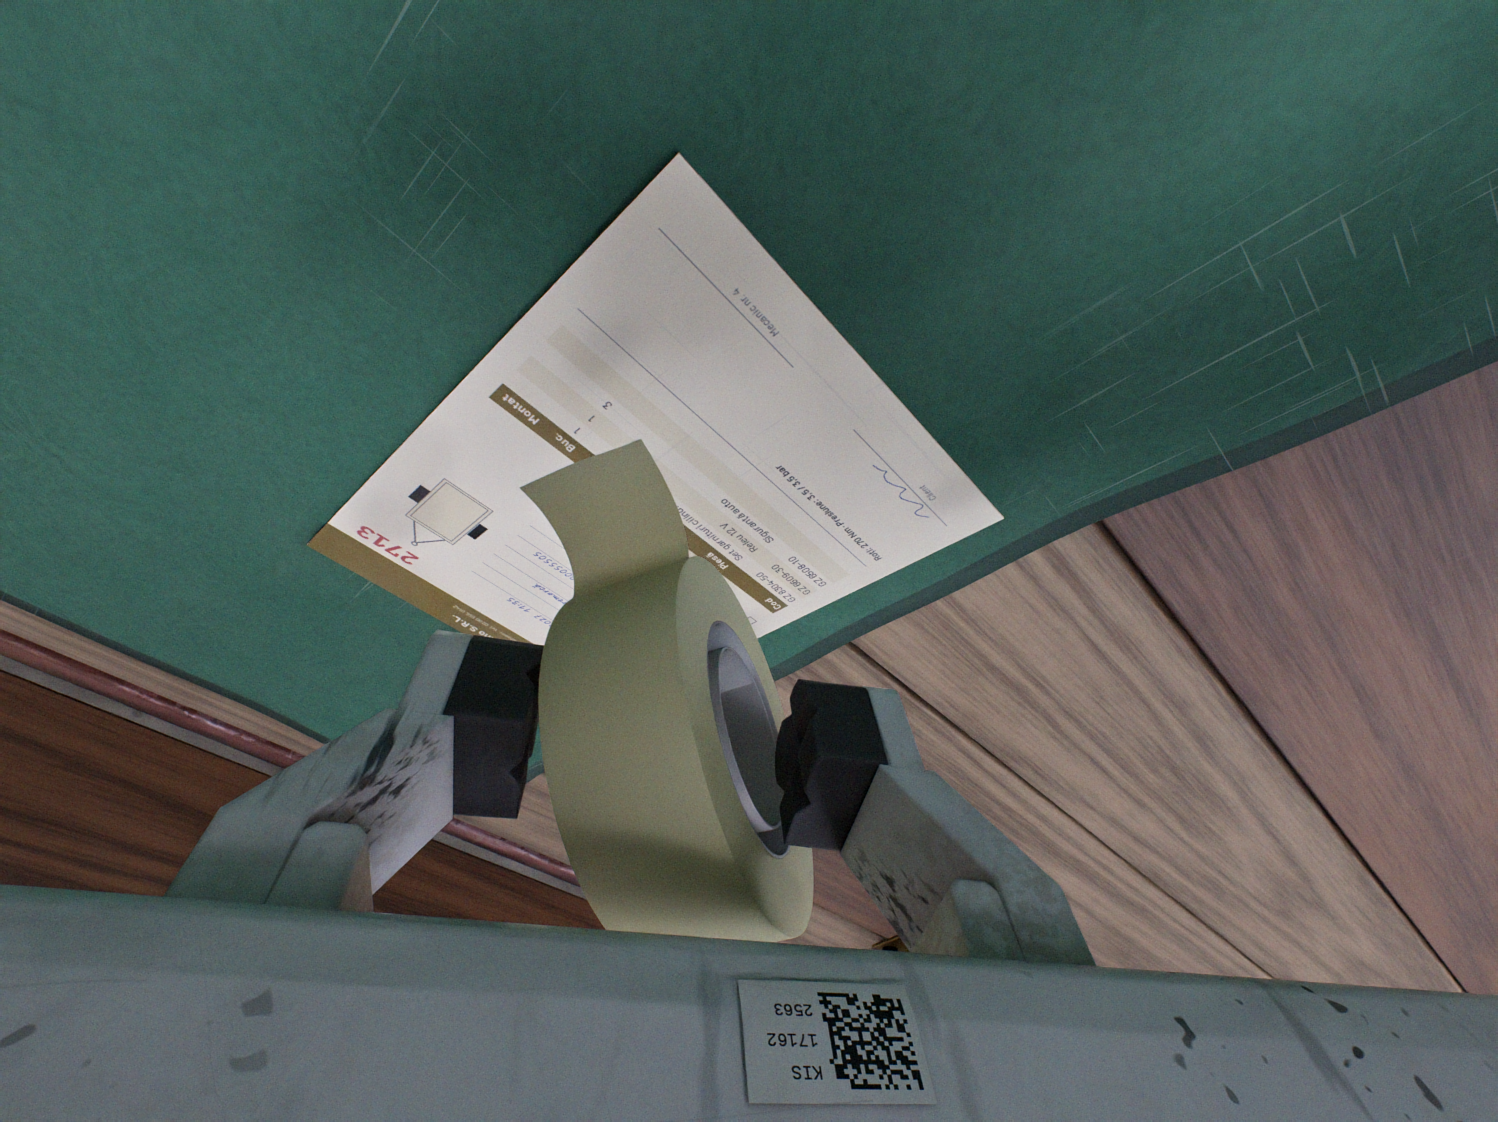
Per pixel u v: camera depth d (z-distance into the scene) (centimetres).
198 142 26.1
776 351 30.0
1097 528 36.3
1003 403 31.0
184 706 57.9
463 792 9.6
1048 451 32.6
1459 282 25.9
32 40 24.1
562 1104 5.1
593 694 9.2
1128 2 21.0
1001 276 27.1
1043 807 58.0
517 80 23.8
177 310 31.2
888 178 25.0
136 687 56.1
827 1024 5.8
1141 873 66.8
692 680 9.2
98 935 5.4
